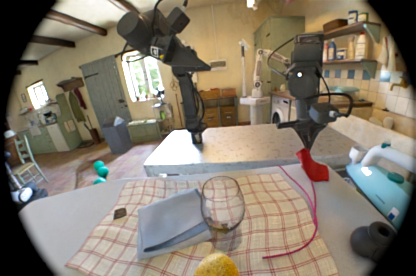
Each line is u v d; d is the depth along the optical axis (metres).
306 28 1.828
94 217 0.328
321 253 0.201
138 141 3.327
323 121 0.265
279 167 0.453
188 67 0.357
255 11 2.494
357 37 1.074
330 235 0.226
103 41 2.713
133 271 0.210
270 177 0.413
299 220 0.271
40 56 2.642
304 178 0.387
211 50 2.842
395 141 0.569
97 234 0.279
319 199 0.310
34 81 2.994
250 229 0.272
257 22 2.584
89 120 3.220
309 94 0.269
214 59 2.917
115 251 0.244
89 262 0.217
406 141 0.506
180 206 0.336
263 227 0.272
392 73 0.822
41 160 2.983
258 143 0.666
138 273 0.207
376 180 0.272
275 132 0.763
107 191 0.428
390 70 0.784
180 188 0.416
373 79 1.013
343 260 0.180
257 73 1.708
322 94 0.291
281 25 1.866
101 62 2.871
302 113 0.338
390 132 0.600
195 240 0.259
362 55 0.986
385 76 0.890
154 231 0.276
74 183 1.936
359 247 0.169
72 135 3.421
